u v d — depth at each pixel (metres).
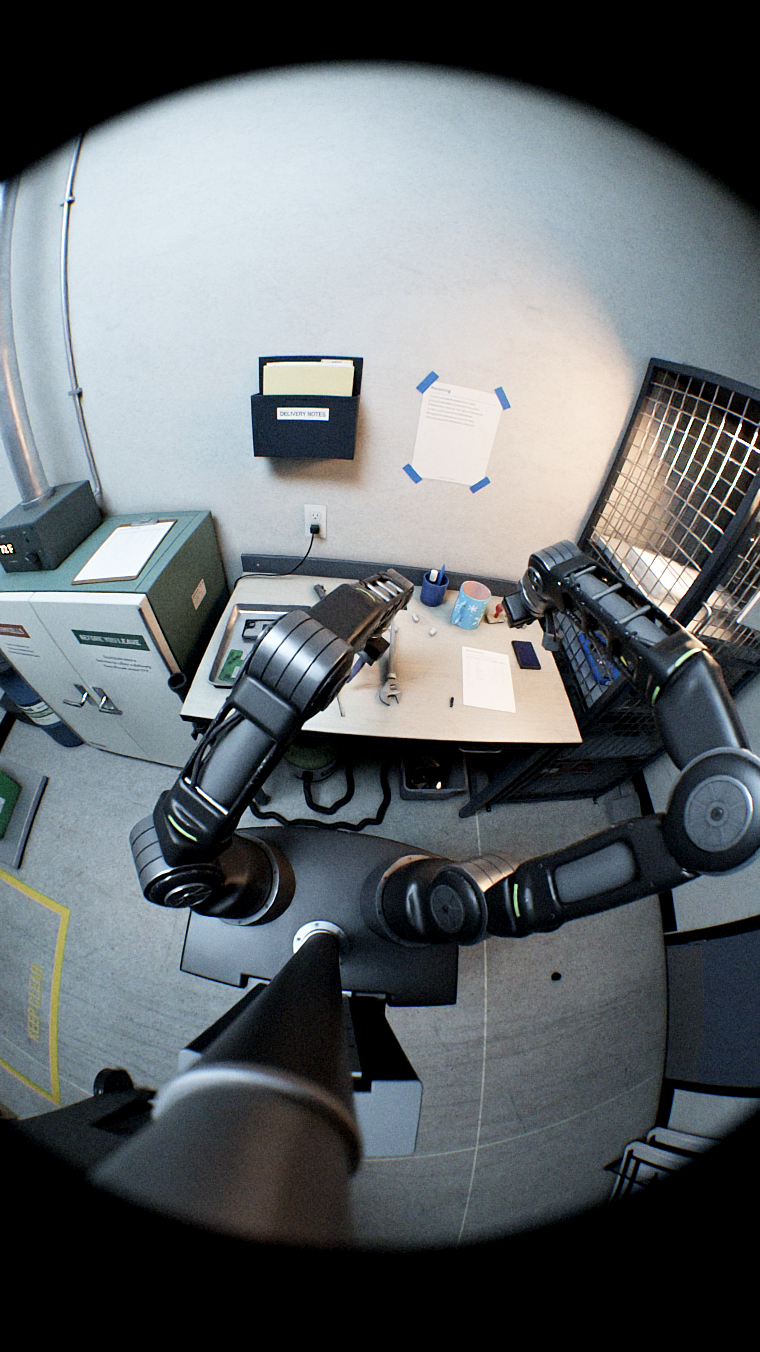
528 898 0.261
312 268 0.458
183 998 0.824
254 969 0.380
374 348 0.626
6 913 0.768
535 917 0.246
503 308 0.509
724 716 0.160
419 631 1.020
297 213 0.330
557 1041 0.743
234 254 0.402
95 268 0.315
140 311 0.471
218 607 1.141
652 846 0.179
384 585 0.542
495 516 0.973
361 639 0.387
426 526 1.020
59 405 0.617
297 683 0.311
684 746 0.185
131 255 0.326
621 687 0.780
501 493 0.912
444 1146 0.395
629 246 0.260
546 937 1.114
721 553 0.440
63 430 0.686
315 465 0.879
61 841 1.132
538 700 0.888
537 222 0.295
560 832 1.465
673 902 1.061
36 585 0.679
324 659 0.314
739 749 0.142
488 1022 0.860
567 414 0.697
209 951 0.386
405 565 1.137
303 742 1.349
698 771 0.163
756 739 0.860
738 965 0.487
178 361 0.611
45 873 0.998
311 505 0.973
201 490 0.925
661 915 1.095
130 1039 0.608
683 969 0.770
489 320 0.541
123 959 0.866
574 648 1.076
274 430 0.735
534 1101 0.523
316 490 0.939
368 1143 0.081
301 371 0.655
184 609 0.888
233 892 0.371
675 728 0.196
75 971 0.740
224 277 0.450
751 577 0.922
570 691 1.354
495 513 0.965
